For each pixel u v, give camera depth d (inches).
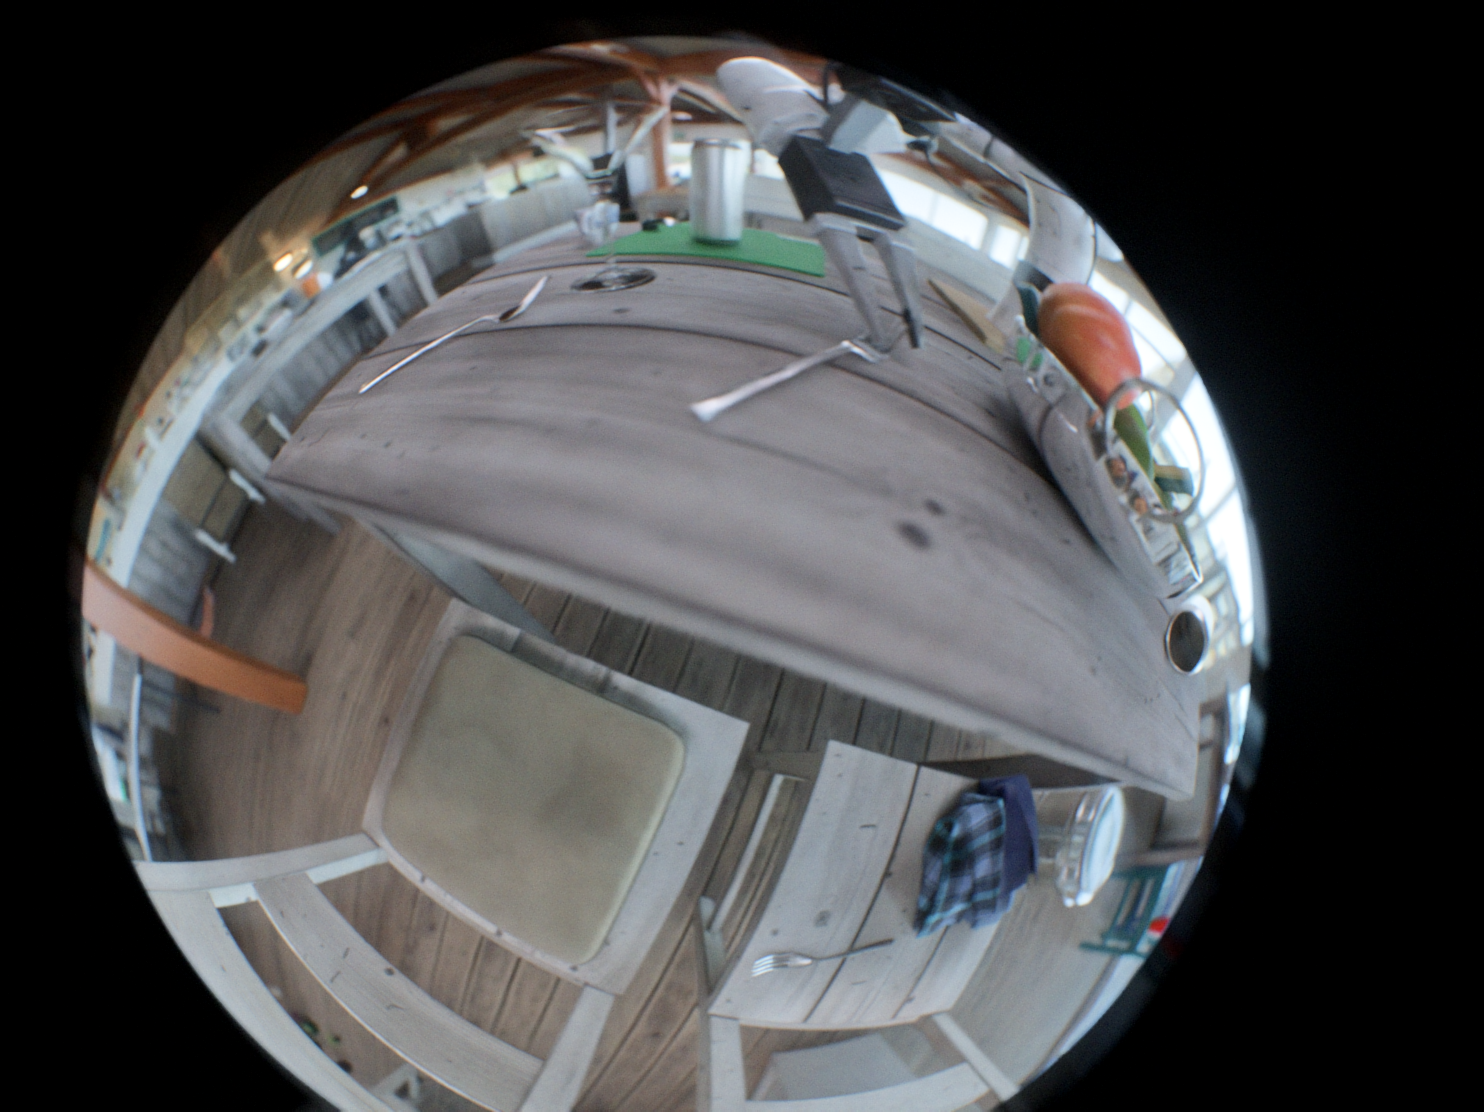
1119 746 3.06
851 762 14.45
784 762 21.32
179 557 31.68
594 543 5.01
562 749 14.29
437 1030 4.82
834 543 4.87
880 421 5.86
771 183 15.84
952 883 10.71
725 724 15.46
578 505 5.26
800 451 5.51
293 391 56.33
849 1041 17.48
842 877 12.58
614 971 11.43
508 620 26.30
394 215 63.19
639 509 5.18
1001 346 8.00
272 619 39.97
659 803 13.36
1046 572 4.58
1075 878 9.61
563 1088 4.31
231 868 3.82
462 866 12.31
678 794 14.51
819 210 4.54
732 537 4.95
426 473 5.86
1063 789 11.09
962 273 15.40
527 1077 4.37
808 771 16.49
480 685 15.23
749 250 10.67
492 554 5.60
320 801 29.64
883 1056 12.58
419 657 36.25
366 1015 3.43
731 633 4.91
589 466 5.54
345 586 40.64
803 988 10.44
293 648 37.66
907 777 13.93
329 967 4.29
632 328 7.36
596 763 14.01
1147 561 2.49
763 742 31.99
